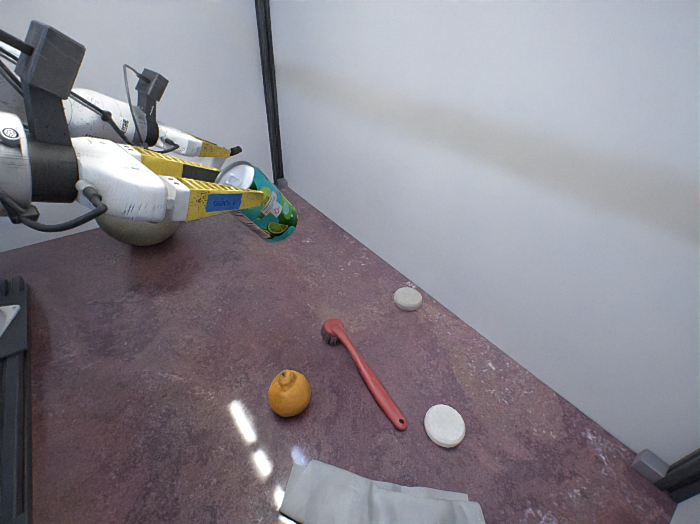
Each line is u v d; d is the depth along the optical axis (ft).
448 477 1.569
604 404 1.734
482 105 1.696
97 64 2.512
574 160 1.452
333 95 2.643
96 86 2.573
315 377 1.957
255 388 1.886
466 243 2.092
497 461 1.634
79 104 1.605
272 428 1.714
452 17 1.661
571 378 1.834
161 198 0.898
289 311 2.364
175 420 1.726
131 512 1.413
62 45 0.741
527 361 2.034
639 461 1.597
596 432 1.768
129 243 2.684
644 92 1.198
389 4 1.929
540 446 1.699
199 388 1.872
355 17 2.172
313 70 2.738
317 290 2.548
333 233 3.186
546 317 1.826
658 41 1.127
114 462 1.560
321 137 2.993
